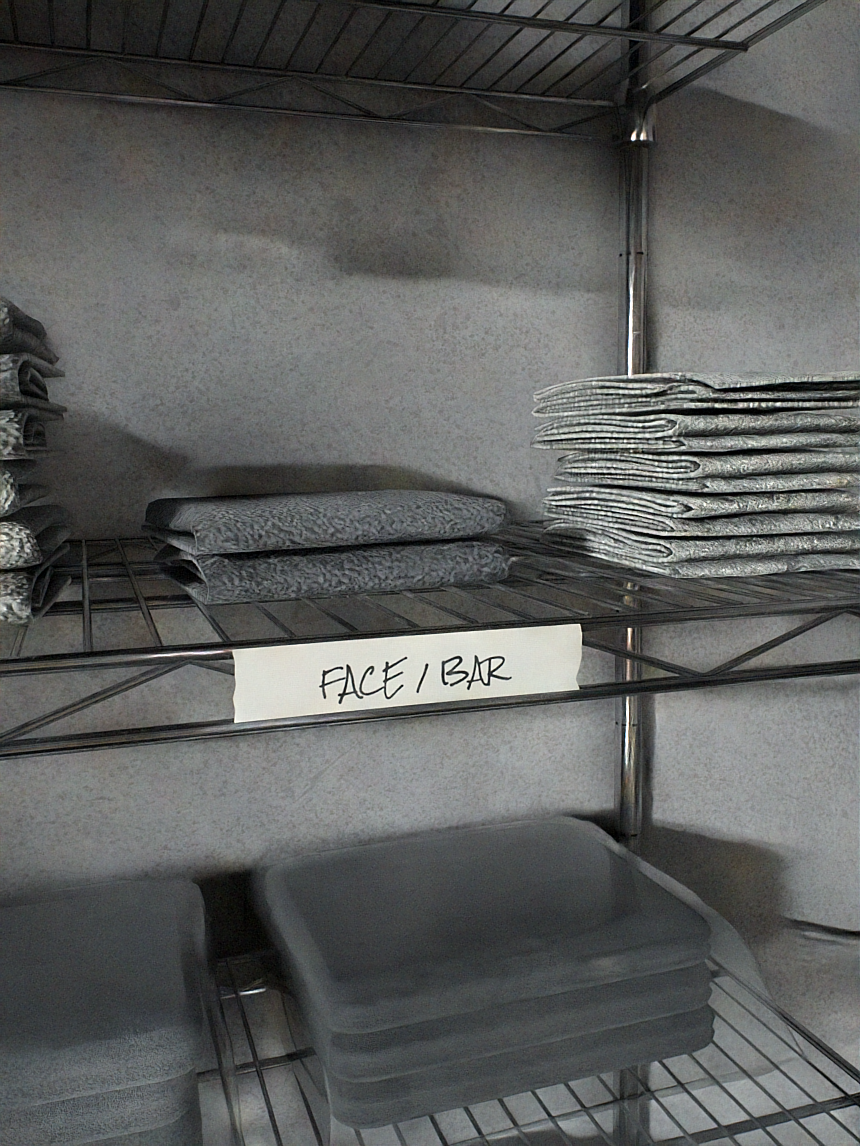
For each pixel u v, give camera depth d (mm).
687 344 940
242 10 683
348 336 842
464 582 486
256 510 450
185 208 792
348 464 854
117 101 769
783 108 943
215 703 842
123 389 792
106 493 797
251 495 554
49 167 759
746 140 935
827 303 981
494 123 860
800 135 952
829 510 530
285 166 811
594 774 960
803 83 947
